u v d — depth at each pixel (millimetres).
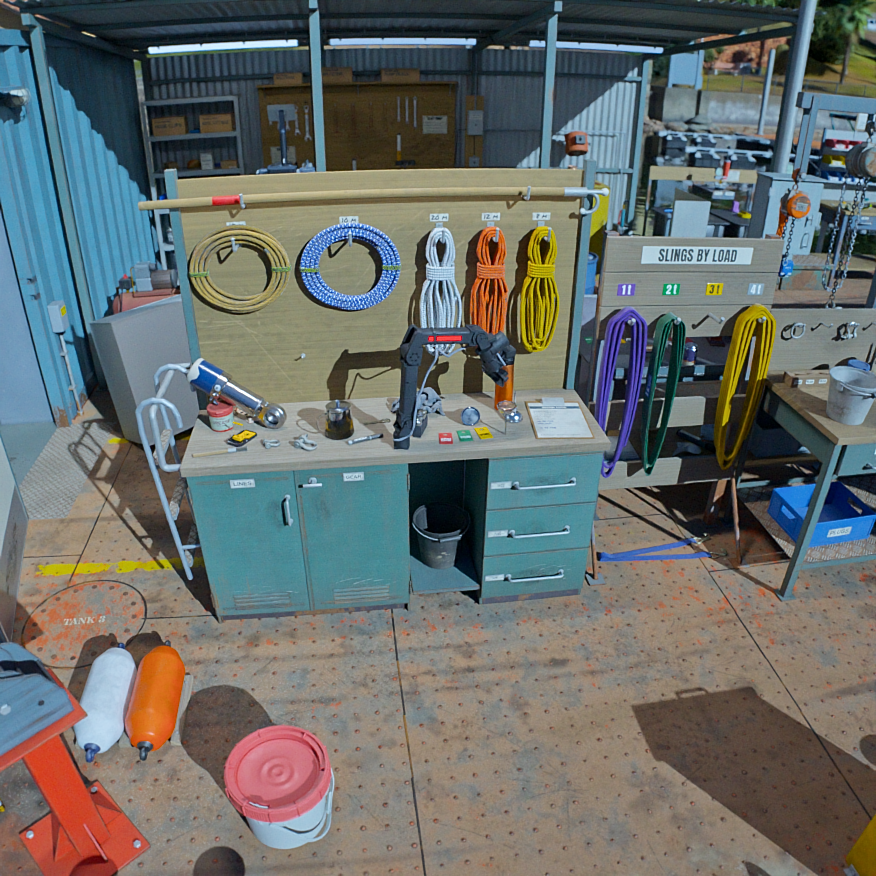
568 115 6840
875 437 2595
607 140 7013
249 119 6495
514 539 2851
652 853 2023
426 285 2677
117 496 3736
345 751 2374
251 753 2091
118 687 2402
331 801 2122
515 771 2305
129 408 4058
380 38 5466
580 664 2728
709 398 3097
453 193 2520
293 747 2116
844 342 3103
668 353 3387
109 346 3922
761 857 1987
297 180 2477
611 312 2828
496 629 2904
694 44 5589
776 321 3003
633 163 7129
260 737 2120
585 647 2808
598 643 2827
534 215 2651
